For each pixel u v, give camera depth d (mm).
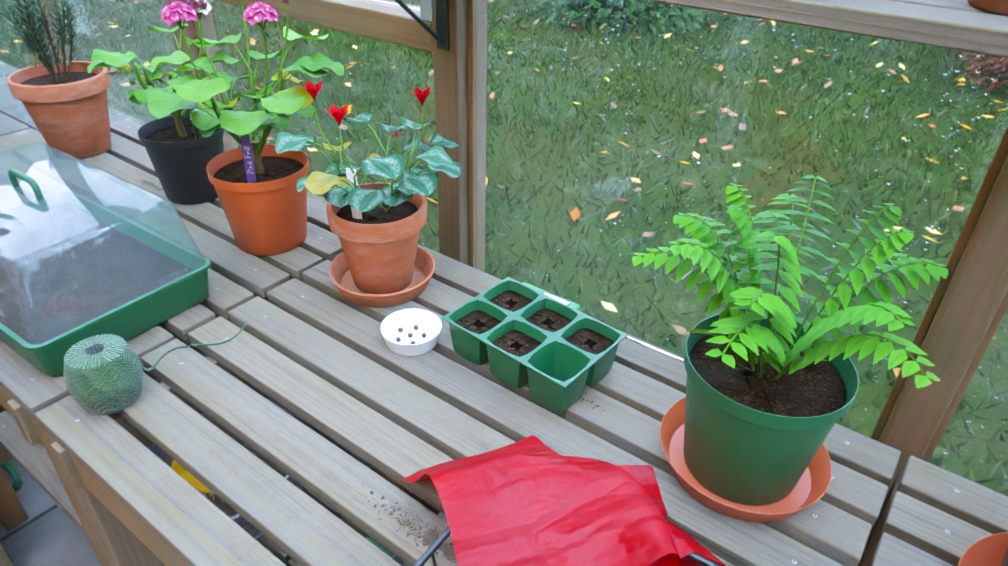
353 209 892
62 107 1216
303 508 643
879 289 553
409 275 938
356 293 894
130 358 732
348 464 689
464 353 823
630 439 727
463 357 829
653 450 715
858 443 731
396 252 887
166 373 795
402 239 879
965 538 634
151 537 659
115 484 660
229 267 988
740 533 632
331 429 730
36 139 3733
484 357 816
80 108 1234
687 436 672
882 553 618
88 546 1509
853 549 621
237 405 754
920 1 491
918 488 682
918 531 639
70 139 1258
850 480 688
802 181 598
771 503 653
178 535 615
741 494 644
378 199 798
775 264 616
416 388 785
